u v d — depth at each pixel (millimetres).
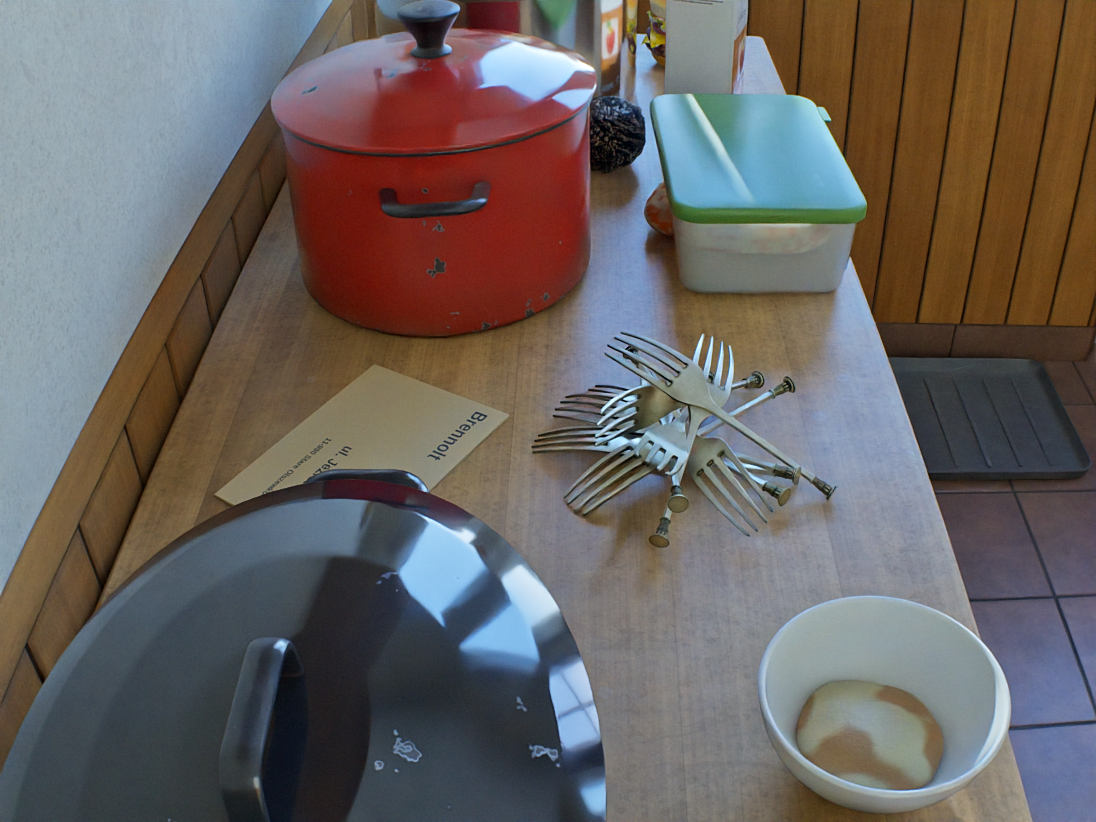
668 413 716
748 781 537
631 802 529
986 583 1729
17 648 541
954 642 541
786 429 752
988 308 2144
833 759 513
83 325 629
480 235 793
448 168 756
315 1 1170
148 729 405
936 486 1914
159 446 757
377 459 729
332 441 744
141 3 689
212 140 855
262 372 811
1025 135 1921
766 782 536
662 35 1247
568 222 841
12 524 540
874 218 2036
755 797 529
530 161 780
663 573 650
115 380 680
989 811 515
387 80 787
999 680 511
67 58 587
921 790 464
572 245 858
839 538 670
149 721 408
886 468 719
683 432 698
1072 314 2145
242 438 752
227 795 359
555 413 768
